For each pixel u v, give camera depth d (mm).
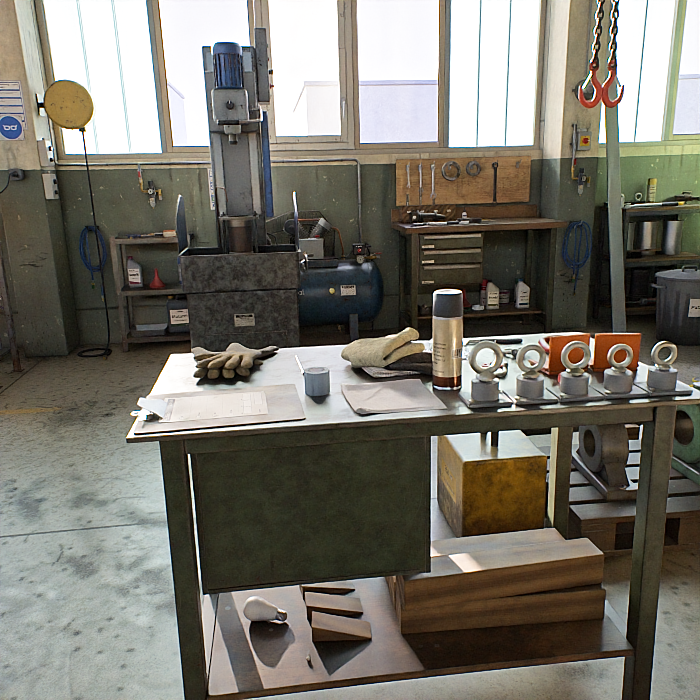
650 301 5456
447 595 1576
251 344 4105
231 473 1379
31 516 2626
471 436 2434
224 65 3838
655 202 5657
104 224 5144
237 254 3936
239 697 1450
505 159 5390
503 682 1715
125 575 2216
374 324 5612
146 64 4999
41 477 2967
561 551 1649
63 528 2528
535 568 1606
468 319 5706
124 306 5316
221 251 4386
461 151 5426
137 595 2109
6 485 2901
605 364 1545
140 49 4970
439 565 1601
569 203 5206
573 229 5262
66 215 5095
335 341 5237
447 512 2475
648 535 1473
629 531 2405
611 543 2240
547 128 5317
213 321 4046
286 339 4125
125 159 5048
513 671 1751
